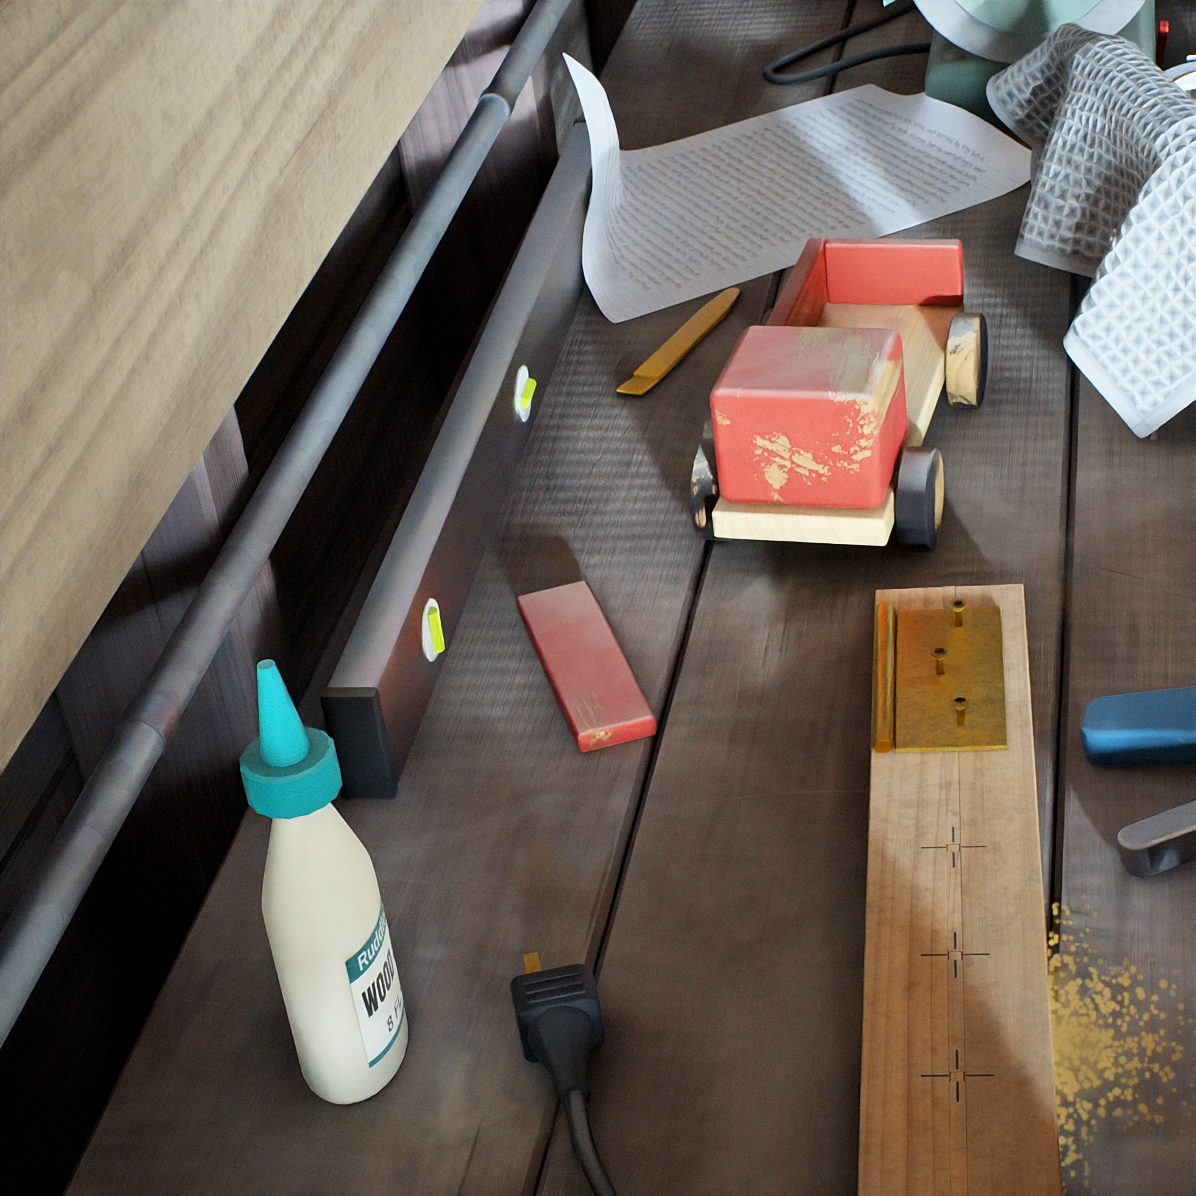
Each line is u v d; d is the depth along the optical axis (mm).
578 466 1222
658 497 1187
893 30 1689
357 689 981
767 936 905
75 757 1086
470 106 1539
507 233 1584
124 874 1116
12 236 778
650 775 1000
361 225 1503
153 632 1035
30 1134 1049
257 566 979
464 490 1122
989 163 1464
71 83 822
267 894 823
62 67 815
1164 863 899
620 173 1517
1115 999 855
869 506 1079
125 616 1033
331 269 1445
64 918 802
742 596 1103
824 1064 845
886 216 1429
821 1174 802
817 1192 795
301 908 812
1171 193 1115
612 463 1221
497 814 988
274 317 1016
